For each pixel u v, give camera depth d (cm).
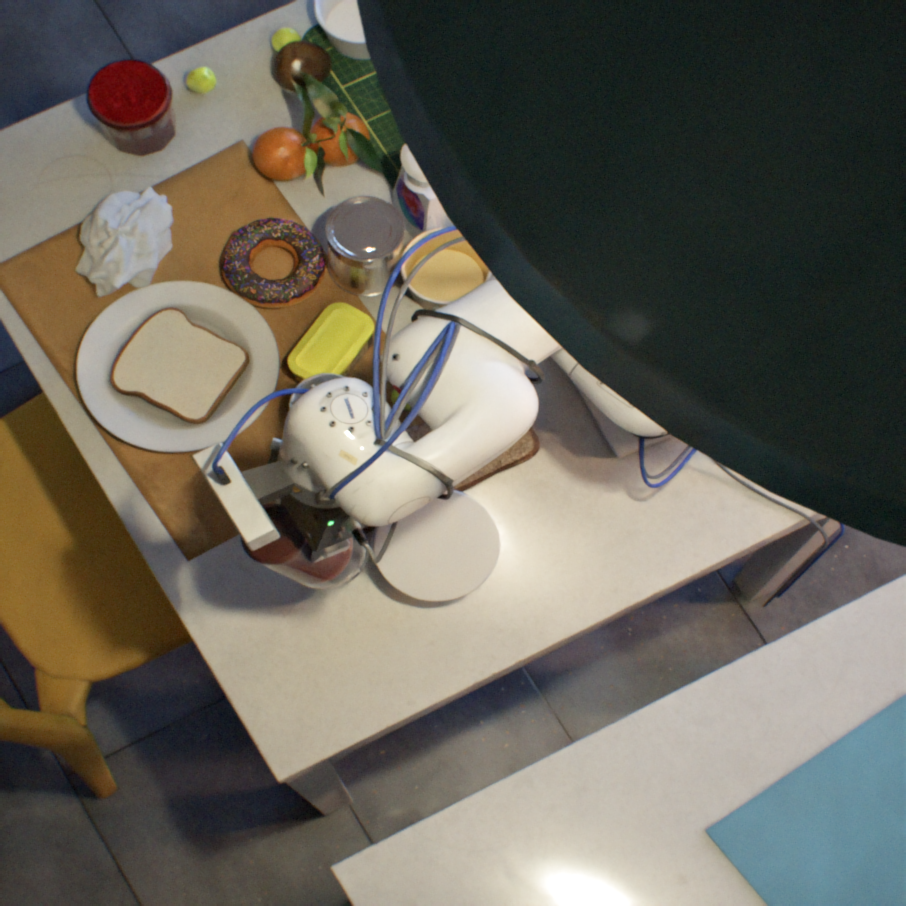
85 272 202.3
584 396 200.4
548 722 267.1
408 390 145.2
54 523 228.1
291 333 202.8
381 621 194.8
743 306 41.9
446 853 188.8
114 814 262.8
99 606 225.5
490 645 194.3
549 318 45.8
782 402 42.7
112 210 202.5
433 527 188.5
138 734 265.8
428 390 142.7
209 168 207.7
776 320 41.7
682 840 189.5
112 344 200.7
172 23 294.8
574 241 43.6
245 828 262.6
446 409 146.7
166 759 264.9
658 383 44.3
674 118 40.8
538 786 190.7
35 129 208.7
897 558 274.1
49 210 206.2
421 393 147.7
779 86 39.1
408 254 147.5
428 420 148.7
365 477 144.5
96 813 262.8
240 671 193.2
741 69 39.5
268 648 193.9
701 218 41.4
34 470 229.7
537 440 196.9
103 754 264.9
